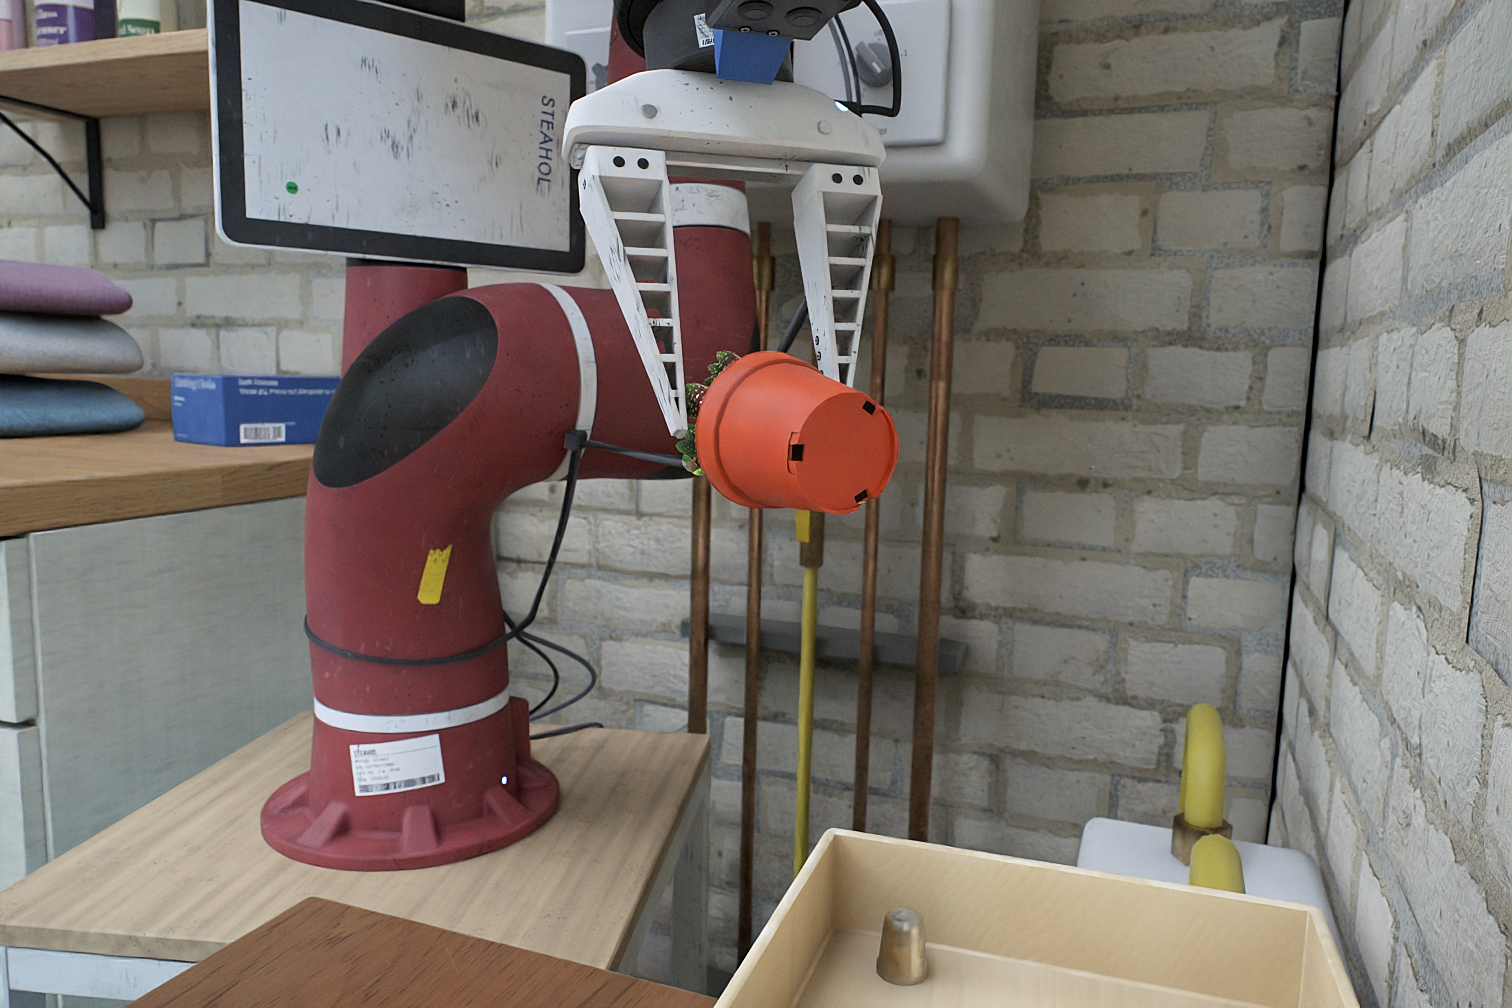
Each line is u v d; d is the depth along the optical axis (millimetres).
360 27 677
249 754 886
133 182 1515
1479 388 454
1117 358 1075
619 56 788
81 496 832
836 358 413
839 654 1150
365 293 708
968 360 1125
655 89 403
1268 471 1035
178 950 608
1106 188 1060
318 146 668
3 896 646
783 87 423
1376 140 763
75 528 830
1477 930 406
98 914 628
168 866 689
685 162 412
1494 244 458
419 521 676
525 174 762
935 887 390
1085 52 1051
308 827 730
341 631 704
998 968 379
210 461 967
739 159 421
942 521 1077
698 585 1176
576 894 668
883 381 1084
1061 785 1140
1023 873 380
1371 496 676
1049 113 1073
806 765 1158
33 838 820
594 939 617
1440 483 507
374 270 704
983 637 1154
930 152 831
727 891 1304
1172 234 1044
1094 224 1066
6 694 801
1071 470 1101
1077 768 1133
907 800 1208
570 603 1337
